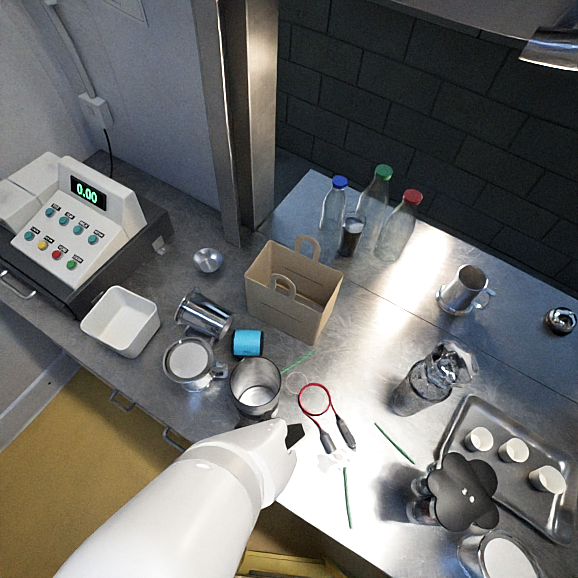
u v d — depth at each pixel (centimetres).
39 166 103.3
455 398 95.8
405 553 78.0
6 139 109.3
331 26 195.0
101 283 98.4
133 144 120.0
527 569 69.2
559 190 194.5
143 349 97.1
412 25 174.8
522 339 105.4
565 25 37.4
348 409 92.7
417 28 174.6
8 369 151.6
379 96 211.7
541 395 97.4
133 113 107.4
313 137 258.7
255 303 96.4
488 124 190.1
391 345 102.0
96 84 106.2
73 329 98.5
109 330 98.5
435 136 211.4
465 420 93.0
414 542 79.2
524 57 38.0
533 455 89.5
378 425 90.6
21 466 165.9
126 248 100.4
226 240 116.1
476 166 211.1
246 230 118.5
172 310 103.1
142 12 78.2
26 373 161.7
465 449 89.5
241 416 85.0
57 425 175.4
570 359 103.2
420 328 105.1
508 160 198.2
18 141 112.0
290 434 36.6
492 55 167.0
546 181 194.9
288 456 33.8
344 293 109.2
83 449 171.1
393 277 113.1
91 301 98.4
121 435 175.6
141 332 91.0
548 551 80.4
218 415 90.1
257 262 92.2
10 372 153.3
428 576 76.3
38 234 96.9
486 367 100.5
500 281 114.9
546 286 115.2
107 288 101.5
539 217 212.0
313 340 97.2
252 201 107.3
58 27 94.2
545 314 110.1
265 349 99.1
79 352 95.5
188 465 24.3
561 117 170.7
